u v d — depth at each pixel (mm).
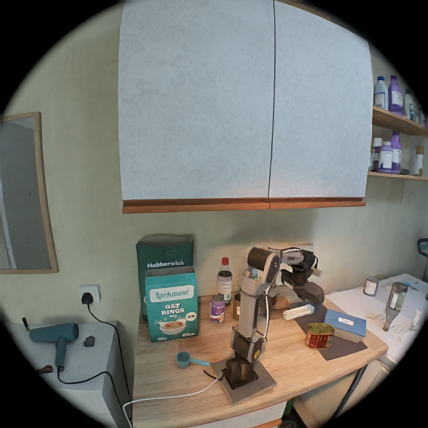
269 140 667
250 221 1073
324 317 917
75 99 752
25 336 797
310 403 1170
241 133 639
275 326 873
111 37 727
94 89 762
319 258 1255
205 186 647
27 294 859
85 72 737
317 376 619
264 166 683
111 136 821
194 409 522
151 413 500
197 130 603
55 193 810
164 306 747
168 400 546
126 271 963
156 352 725
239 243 1085
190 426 512
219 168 646
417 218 1476
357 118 739
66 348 788
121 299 986
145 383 597
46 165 777
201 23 534
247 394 559
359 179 804
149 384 595
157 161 594
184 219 980
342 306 1083
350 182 794
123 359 1065
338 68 673
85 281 922
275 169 696
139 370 643
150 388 581
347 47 664
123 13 473
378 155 1127
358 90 714
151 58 526
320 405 1075
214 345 770
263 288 543
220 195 666
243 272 575
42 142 753
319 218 1186
